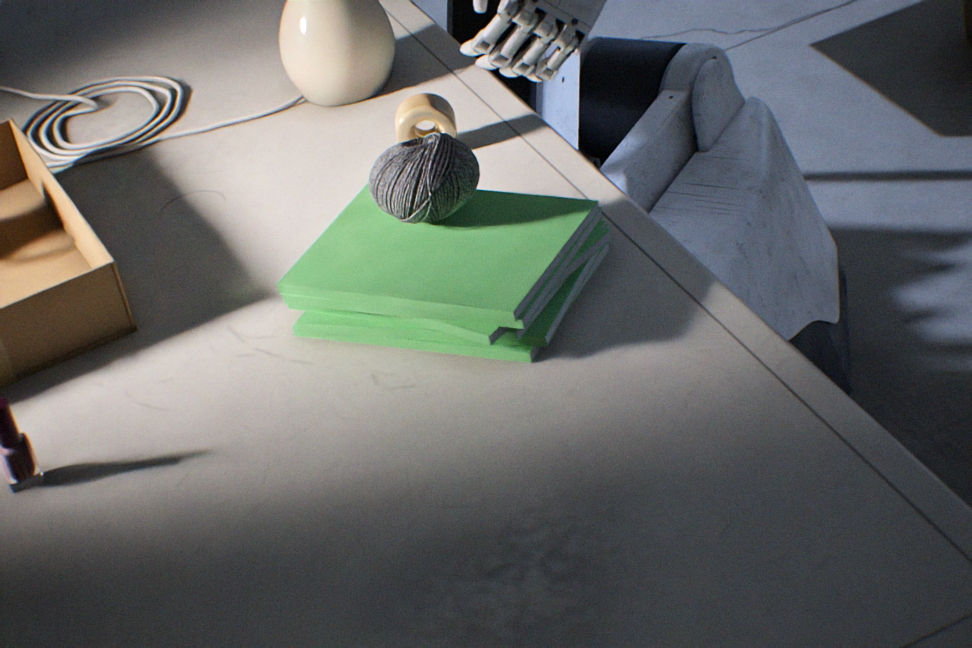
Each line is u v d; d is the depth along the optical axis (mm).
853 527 1658
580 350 1909
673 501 1723
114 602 1754
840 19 3876
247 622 1704
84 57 2566
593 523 1720
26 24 2673
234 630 1699
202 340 2035
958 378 3003
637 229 2045
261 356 1995
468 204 2029
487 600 1672
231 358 2002
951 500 1661
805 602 1603
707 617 1610
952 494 1668
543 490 1765
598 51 2932
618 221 2062
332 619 1688
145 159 2336
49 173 2189
